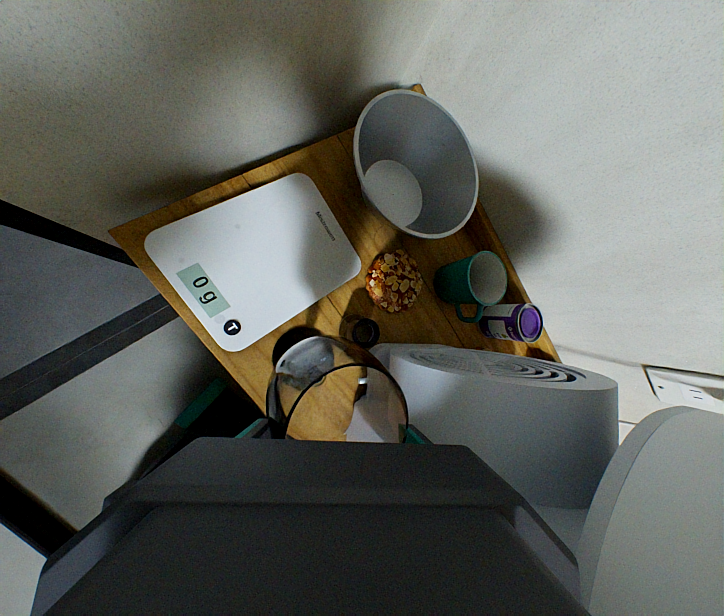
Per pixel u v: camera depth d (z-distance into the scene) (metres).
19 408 0.763
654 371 0.329
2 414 0.749
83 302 0.836
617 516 0.089
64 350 0.810
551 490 0.141
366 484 0.053
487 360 0.259
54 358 0.800
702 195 0.217
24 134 0.157
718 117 0.190
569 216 0.305
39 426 0.780
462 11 0.268
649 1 0.183
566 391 0.146
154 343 0.908
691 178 0.216
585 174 0.270
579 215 0.296
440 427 0.171
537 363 0.258
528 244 0.367
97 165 0.204
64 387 0.807
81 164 0.196
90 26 0.132
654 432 0.106
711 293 0.249
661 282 0.274
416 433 0.116
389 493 0.051
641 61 0.201
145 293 0.905
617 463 0.100
